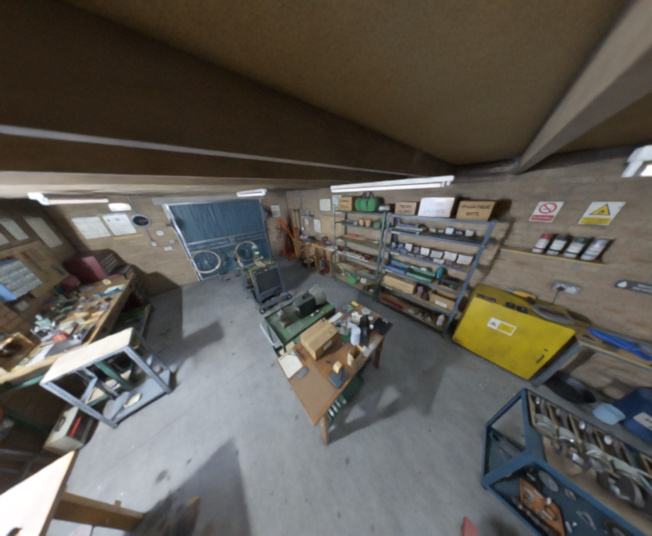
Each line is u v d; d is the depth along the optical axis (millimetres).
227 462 1327
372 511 1097
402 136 794
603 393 1652
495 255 1932
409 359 2067
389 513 1088
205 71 309
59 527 1090
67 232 2690
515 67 360
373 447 1371
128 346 1446
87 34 222
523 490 1073
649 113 646
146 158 638
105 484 1248
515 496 1056
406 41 285
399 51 305
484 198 1846
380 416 1557
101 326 1698
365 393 1739
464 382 1798
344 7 228
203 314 3029
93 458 1378
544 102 521
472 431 1436
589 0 233
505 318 1727
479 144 1011
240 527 1064
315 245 4115
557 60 345
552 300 1708
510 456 1205
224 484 1226
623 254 1338
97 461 1361
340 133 581
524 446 1341
